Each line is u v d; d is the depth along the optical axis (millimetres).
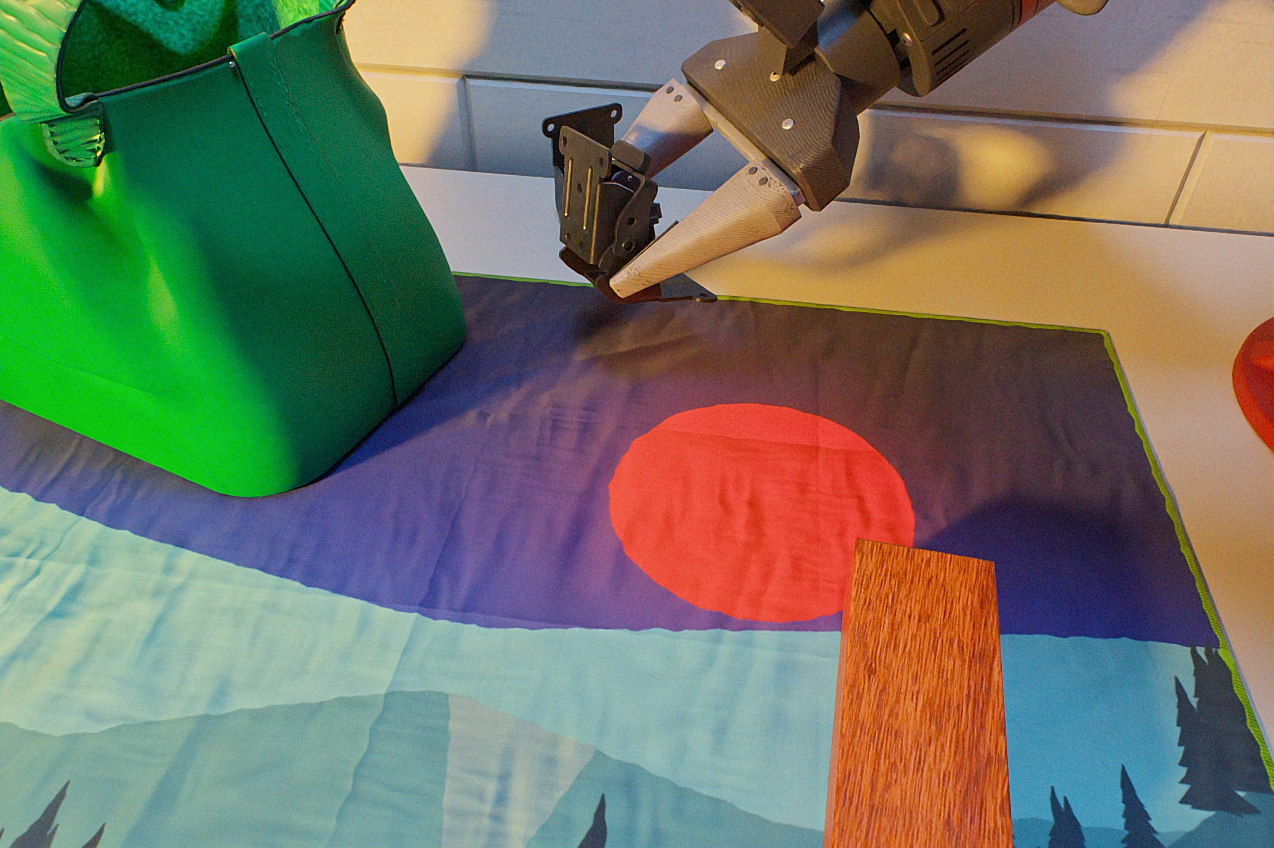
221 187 396
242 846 328
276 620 399
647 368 531
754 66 482
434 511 447
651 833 334
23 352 456
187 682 376
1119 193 673
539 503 451
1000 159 669
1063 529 446
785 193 443
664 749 358
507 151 715
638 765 353
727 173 703
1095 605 413
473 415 498
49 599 405
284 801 340
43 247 361
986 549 436
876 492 462
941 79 471
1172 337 564
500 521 442
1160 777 353
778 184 443
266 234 412
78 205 362
